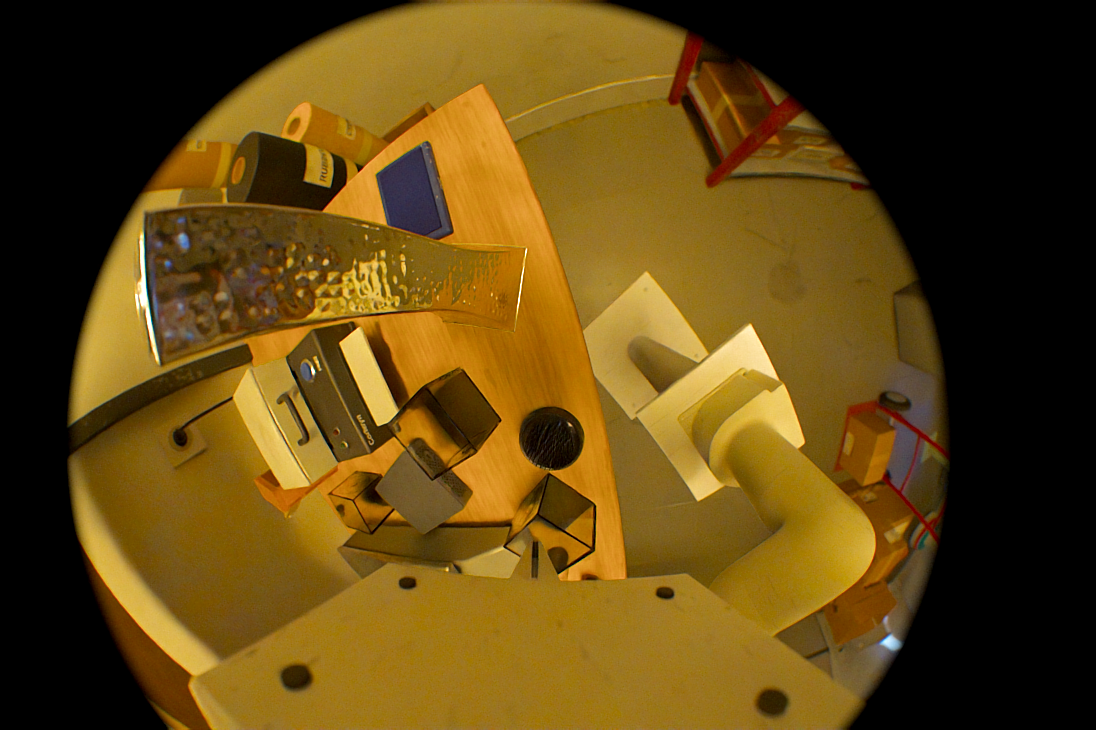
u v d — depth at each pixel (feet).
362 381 0.913
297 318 0.208
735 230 1.965
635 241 2.505
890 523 1.427
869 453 1.772
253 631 1.047
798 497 0.452
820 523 0.359
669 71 0.863
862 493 2.172
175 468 0.852
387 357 1.001
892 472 1.924
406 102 1.166
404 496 1.215
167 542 0.714
